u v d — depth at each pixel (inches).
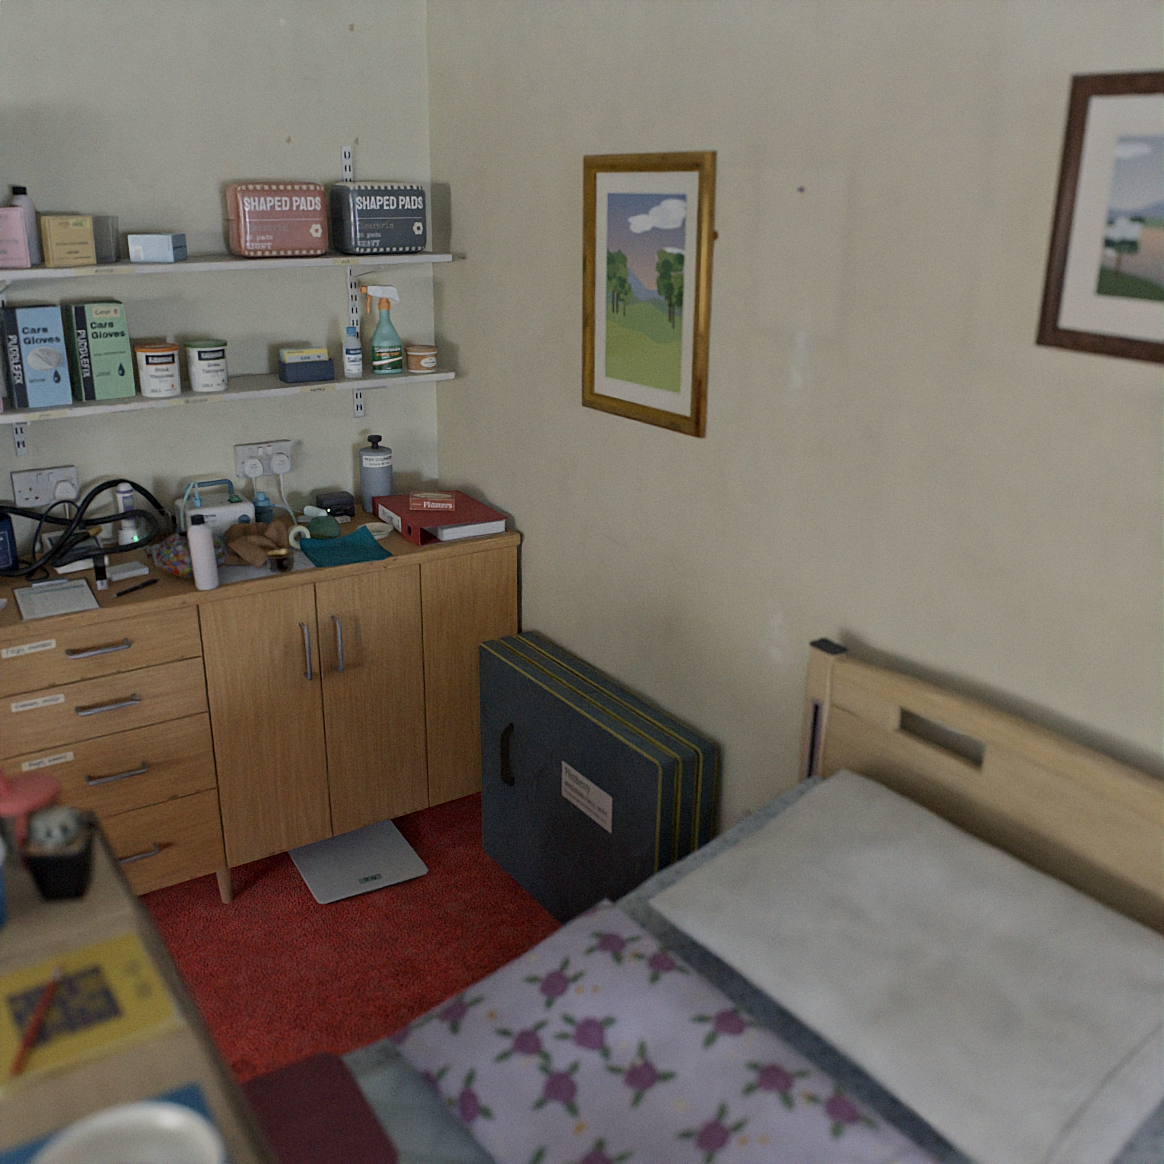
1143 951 53.91
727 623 92.23
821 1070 56.26
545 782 107.49
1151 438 59.65
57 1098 40.18
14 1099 40.07
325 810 113.58
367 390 123.31
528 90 101.94
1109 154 58.34
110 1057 42.17
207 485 112.97
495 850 119.49
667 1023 56.54
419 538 111.36
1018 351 65.40
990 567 69.81
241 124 107.97
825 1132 49.37
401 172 118.18
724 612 92.29
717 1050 54.44
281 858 120.56
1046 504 65.72
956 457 70.44
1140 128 56.71
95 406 99.62
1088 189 59.67
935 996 54.11
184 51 103.26
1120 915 56.77
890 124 69.88
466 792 122.93
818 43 73.38
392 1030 96.57
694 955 64.53
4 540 101.39
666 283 90.31
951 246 67.87
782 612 86.47
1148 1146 49.52
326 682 109.39
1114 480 61.87
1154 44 55.57
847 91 72.16
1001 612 69.73
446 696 117.75
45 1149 35.12
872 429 75.72
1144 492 60.53
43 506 108.22
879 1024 53.71
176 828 105.06
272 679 106.10
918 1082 50.94
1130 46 56.59
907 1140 49.46
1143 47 56.06
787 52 75.73
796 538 83.73
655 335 92.69
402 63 114.80
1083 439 62.98
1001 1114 48.48
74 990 45.15
